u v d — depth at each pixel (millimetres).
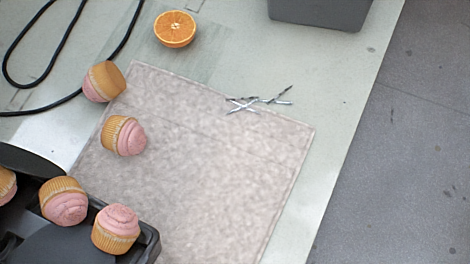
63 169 1010
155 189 999
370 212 1975
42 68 1090
